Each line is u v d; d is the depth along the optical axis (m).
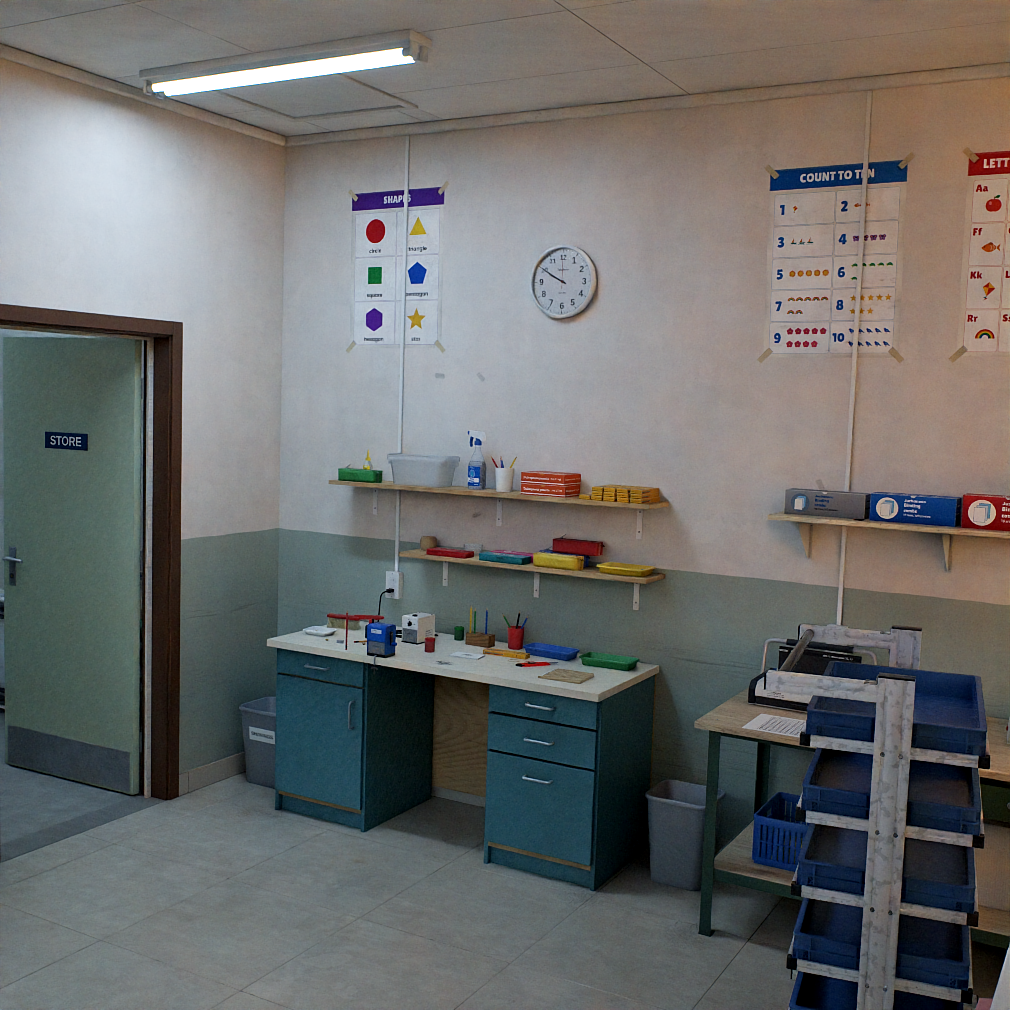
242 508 5.428
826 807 2.774
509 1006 3.482
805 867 2.801
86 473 5.169
